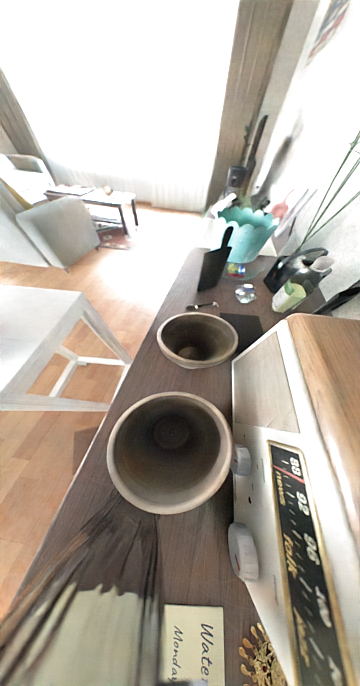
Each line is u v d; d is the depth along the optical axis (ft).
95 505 0.588
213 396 0.858
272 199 4.432
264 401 0.504
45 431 2.861
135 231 8.318
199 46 5.910
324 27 3.746
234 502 0.565
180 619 0.461
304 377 0.388
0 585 1.910
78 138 8.481
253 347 0.676
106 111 7.554
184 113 7.285
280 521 0.351
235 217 1.730
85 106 7.457
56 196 6.828
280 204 2.332
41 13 5.764
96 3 5.510
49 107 7.642
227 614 0.473
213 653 0.434
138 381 0.880
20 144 8.751
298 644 0.264
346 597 0.218
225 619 0.468
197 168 8.827
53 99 7.420
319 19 4.668
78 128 8.108
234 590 0.498
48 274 5.637
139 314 4.761
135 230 8.395
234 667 0.427
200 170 8.822
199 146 8.105
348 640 0.207
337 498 0.259
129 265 6.343
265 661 0.432
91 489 0.612
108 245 7.199
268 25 5.279
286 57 6.046
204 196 9.844
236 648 0.442
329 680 0.217
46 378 3.431
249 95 6.449
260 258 1.861
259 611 0.358
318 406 0.338
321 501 0.276
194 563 0.524
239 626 0.462
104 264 6.265
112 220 7.720
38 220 4.098
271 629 0.320
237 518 0.525
